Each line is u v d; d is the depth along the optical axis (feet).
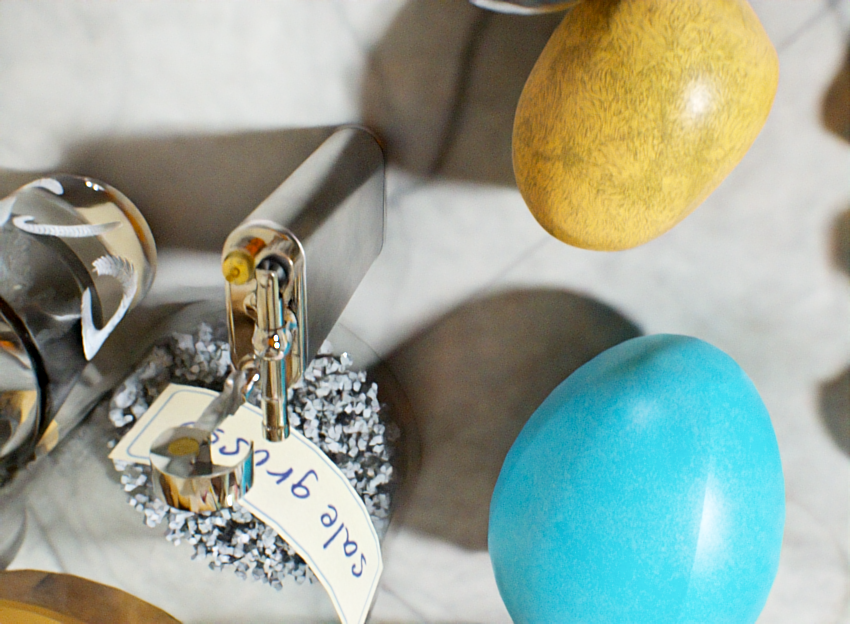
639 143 0.464
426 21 0.614
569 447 0.571
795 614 0.768
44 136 0.709
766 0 0.568
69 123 0.700
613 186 0.479
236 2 0.634
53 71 0.683
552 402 0.610
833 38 0.570
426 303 0.708
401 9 0.614
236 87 0.661
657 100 0.454
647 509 0.540
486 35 0.610
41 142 0.712
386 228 0.684
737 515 0.545
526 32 0.604
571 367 0.707
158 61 0.664
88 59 0.674
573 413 0.581
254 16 0.635
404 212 0.678
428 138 0.649
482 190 0.658
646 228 0.499
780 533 0.581
